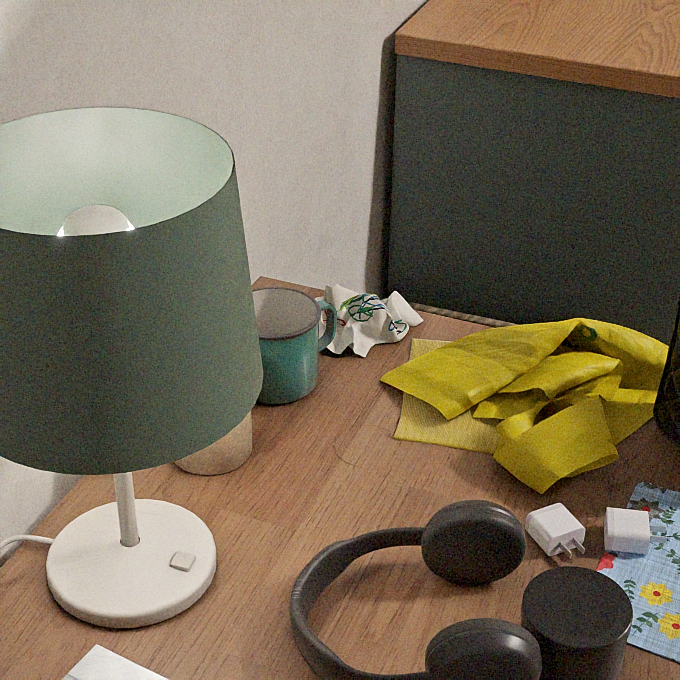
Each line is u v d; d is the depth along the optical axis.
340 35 1.523
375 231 1.831
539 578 0.936
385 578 1.011
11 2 0.894
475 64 1.643
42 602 0.985
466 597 0.995
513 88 1.654
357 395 1.217
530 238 1.760
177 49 1.142
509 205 1.746
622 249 1.715
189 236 0.774
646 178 1.649
